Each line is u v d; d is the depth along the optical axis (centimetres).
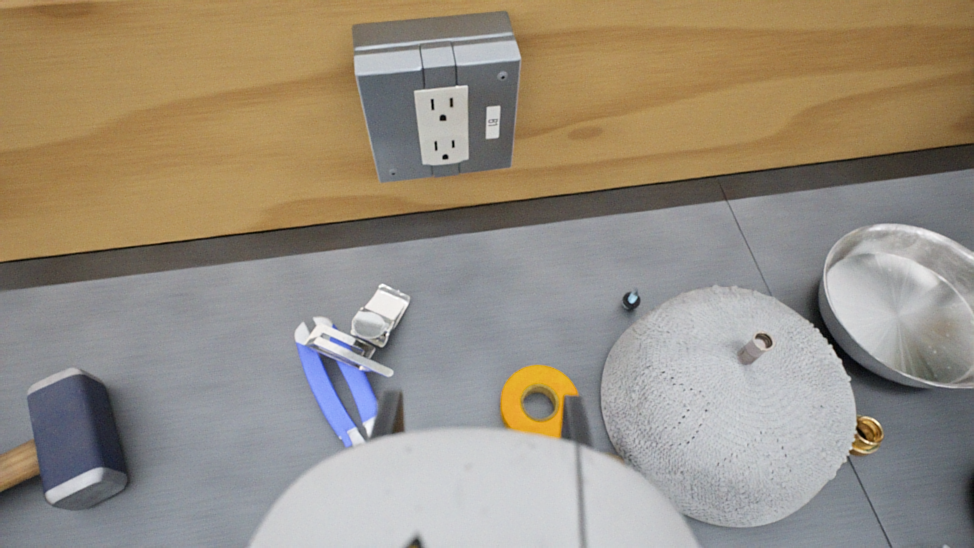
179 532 41.7
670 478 40.3
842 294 50.7
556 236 54.8
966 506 43.3
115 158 44.2
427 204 55.1
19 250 51.6
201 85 39.7
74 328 49.5
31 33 34.9
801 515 42.8
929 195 57.8
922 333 48.9
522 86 44.3
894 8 43.8
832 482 44.0
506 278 52.5
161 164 45.4
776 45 44.9
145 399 46.5
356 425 45.6
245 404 46.4
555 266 53.2
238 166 46.9
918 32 46.3
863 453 44.1
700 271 53.1
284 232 54.7
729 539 41.9
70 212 48.5
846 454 38.8
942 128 58.0
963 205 57.2
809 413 38.4
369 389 45.7
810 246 54.6
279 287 51.7
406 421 45.8
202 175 47.1
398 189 52.5
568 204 56.7
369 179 50.7
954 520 42.8
